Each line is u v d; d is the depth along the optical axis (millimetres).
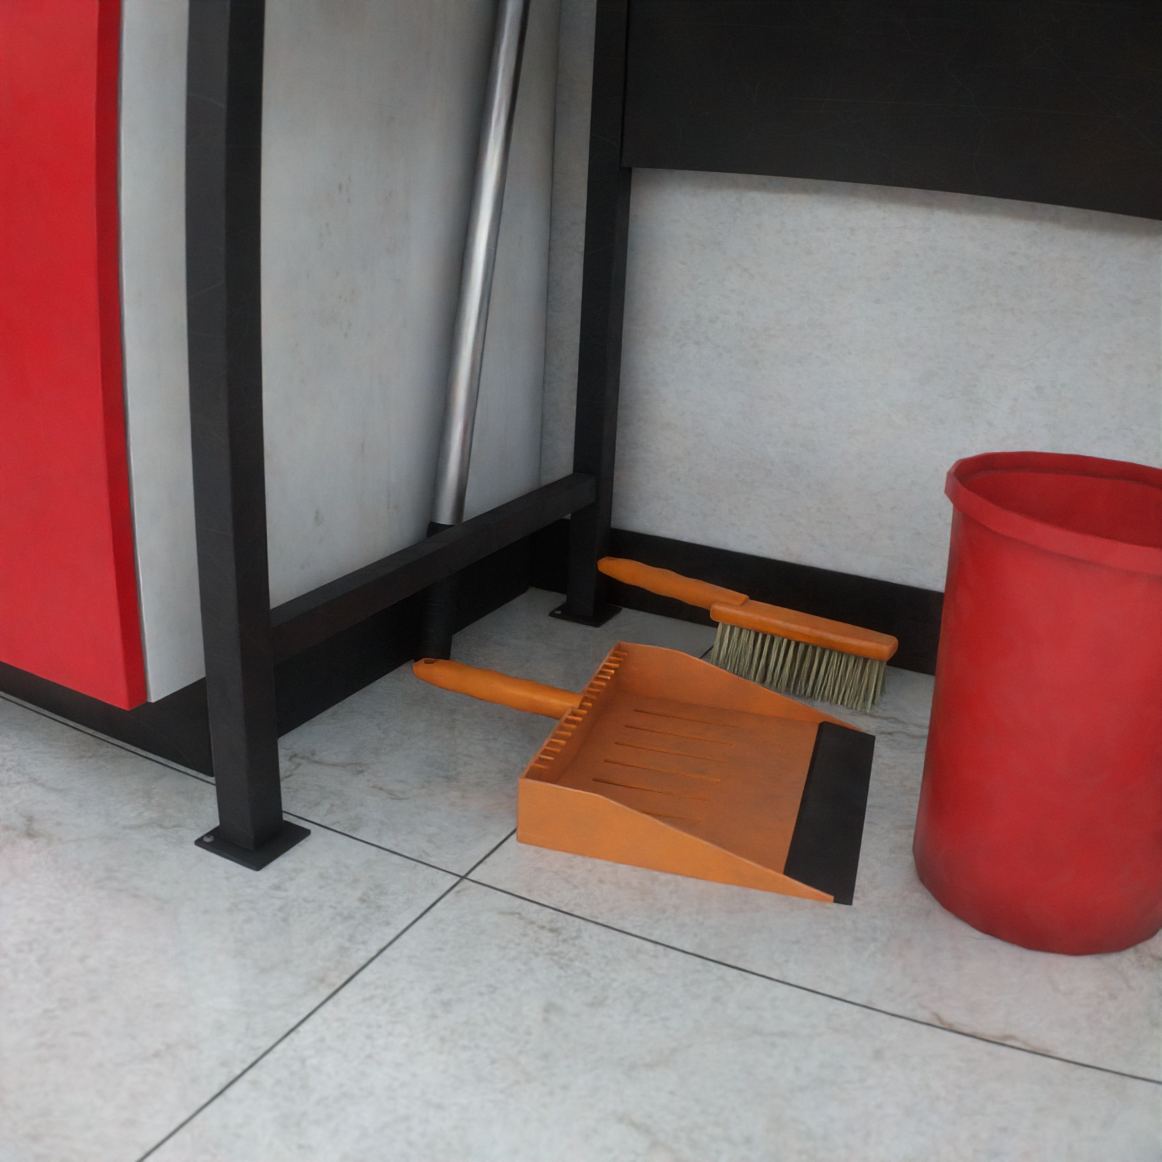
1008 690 598
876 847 740
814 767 827
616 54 923
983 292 897
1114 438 881
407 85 813
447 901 666
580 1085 526
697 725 894
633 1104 515
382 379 870
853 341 961
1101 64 755
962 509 608
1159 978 601
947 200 888
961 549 625
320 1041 544
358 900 661
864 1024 573
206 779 782
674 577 1017
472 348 920
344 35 736
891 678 1003
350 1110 501
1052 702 578
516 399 1065
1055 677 573
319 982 588
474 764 826
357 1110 501
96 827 712
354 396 843
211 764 780
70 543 677
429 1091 517
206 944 610
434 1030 559
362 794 777
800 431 1006
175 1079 508
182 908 639
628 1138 494
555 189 1044
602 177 963
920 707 948
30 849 680
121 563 668
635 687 942
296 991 579
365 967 603
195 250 577
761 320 993
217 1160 462
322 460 824
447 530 873
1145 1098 507
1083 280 856
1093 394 879
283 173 719
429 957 615
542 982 600
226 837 702
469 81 883
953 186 837
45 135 593
